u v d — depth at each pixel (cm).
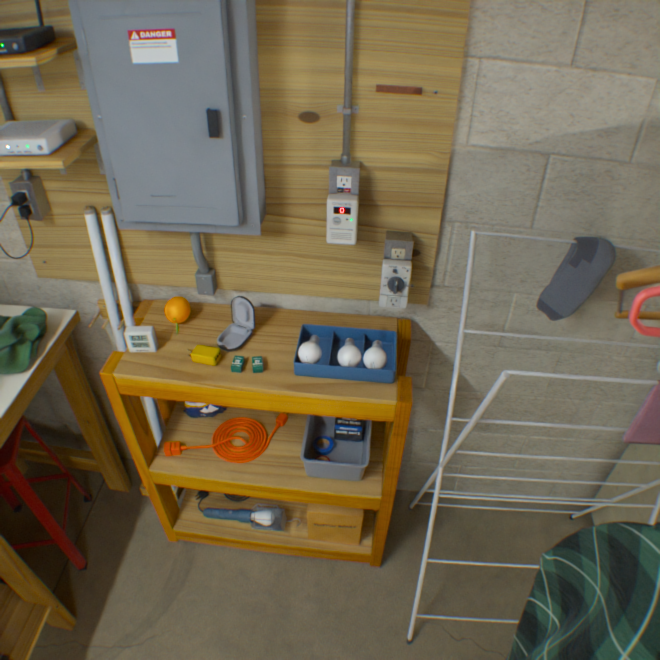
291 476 155.7
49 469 210.0
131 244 142.0
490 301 142.9
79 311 163.5
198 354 130.9
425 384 166.8
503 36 99.5
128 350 136.1
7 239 148.0
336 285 143.3
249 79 100.5
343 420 163.4
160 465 157.7
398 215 127.5
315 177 123.6
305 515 186.7
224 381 127.9
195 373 129.9
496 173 119.1
